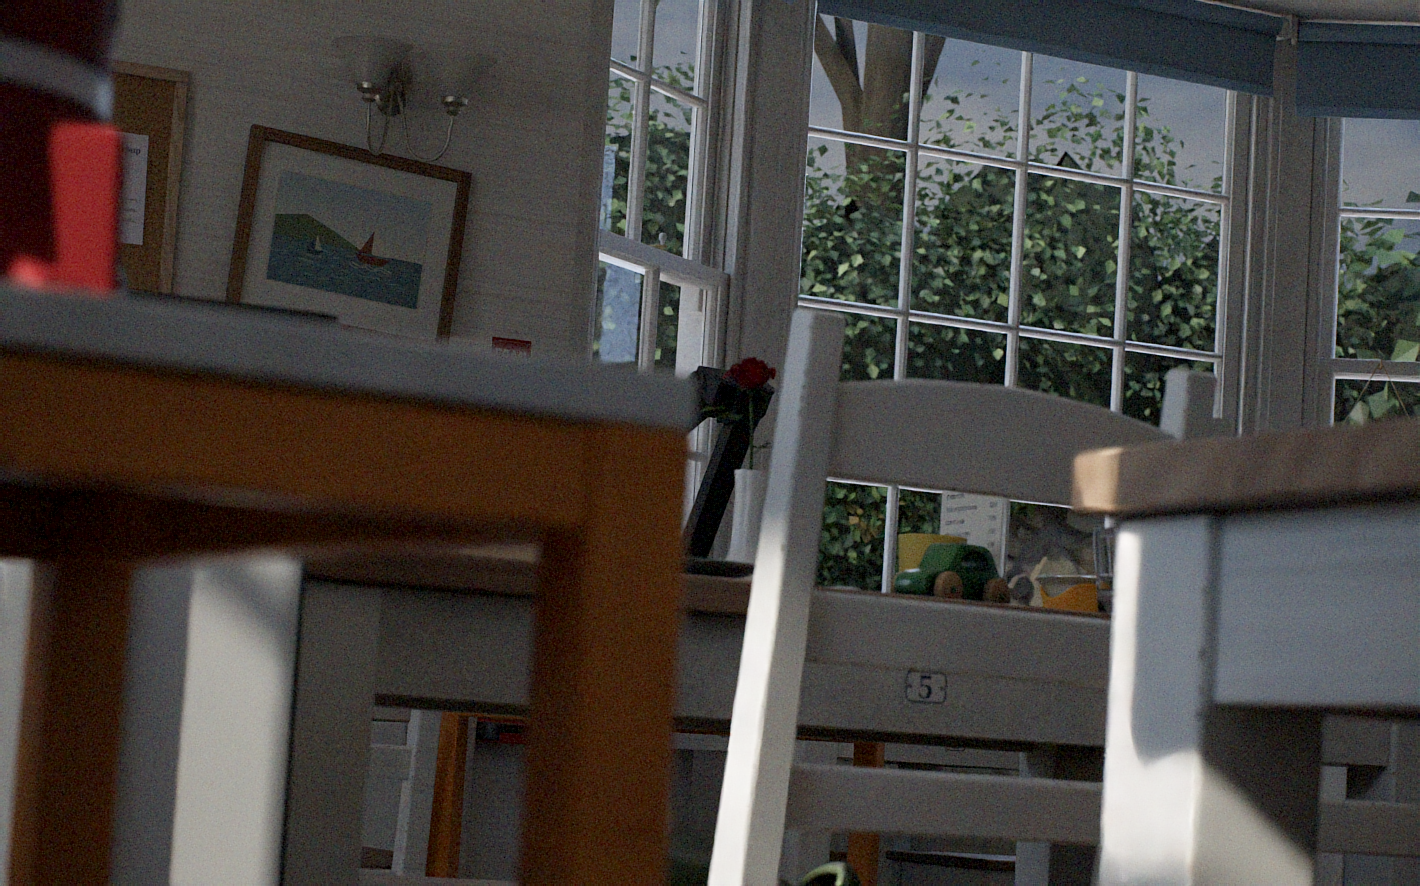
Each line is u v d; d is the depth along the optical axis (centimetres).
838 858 614.1
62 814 121.0
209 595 202.9
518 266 647.9
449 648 262.4
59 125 95.9
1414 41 782.6
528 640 265.5
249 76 624.8
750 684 217.8
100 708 122.0
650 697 87.6
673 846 247.3
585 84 657.1
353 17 635.3
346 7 634.8
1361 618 138.1
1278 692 142.7
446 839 427.9
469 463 85.3
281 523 104.7
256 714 203.7
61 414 79.4
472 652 263.2
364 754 257.8
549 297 650.6
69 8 97.0
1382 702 136.3
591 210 657.8
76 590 121.8
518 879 88.3
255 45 625.8
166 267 612.9
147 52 615.9
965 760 617.0
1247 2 775.9
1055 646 230.3
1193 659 147.5
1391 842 271.2
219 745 202.5
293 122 628.3
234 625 203.4
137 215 611.2
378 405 84.0
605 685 86.9
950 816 226.3
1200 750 146.7
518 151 649.5
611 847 86.7
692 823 698.7
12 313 78.7
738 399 436.0
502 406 85.8
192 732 201.8
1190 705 147.3
